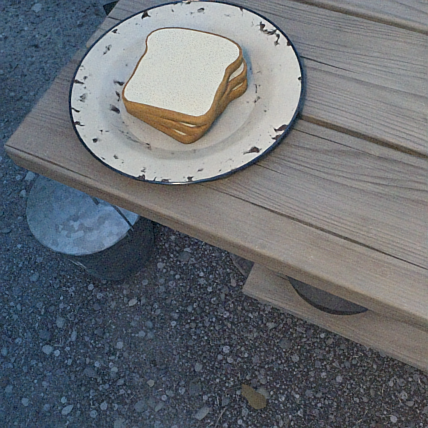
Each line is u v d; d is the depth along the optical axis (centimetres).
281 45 57.5
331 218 49.1
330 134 53.6
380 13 60.9
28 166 57.8
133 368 117.3
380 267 46.4
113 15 64.7
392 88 55.7
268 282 90.3
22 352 121.6
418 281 45.5
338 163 51.9
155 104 52.0
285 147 53.3
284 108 53.5
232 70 54.3
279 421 109.9
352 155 52.2
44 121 57.6
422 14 60.3
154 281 127.2
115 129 55.0
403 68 56.8
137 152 52.9
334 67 57.7
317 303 79.8
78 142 55.9
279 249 48.1
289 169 52.0
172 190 52.1
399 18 60.3
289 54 56.7
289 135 54.0
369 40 59.1
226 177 52.2
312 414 109.8
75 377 118.0
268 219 49.6
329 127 55.2
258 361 116.1
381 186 50.2
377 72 56.8
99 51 59.5
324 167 51.8
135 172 51.2
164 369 116.7
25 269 131.6
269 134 52.1
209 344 118.9
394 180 50.4
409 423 107.4
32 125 57.5
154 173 51.0
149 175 50.9
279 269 49.9
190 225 50.6
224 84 52.9
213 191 51.6
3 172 146.0
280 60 56.7
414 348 83.1
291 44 57.0
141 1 65.4
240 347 118.0
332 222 48.9
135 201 52.1
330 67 57.8
